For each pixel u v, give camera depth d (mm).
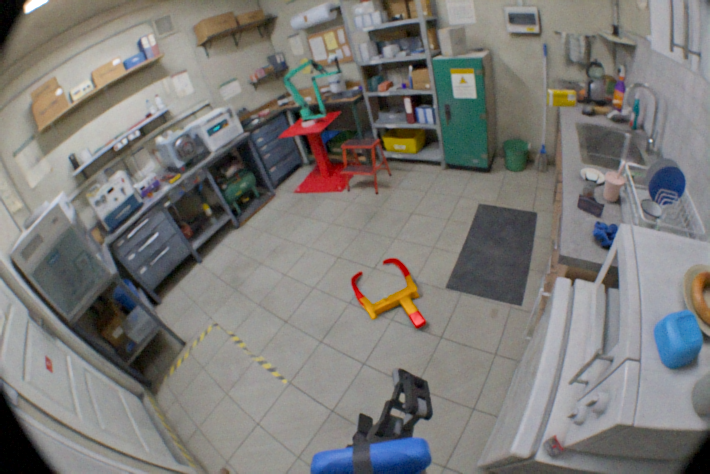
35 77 1126
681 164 684
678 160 711
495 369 1298
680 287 322
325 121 2894
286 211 3014
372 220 2547
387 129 3425
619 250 477
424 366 1428
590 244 717
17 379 348
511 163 2574
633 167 1077
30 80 1085
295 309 1952
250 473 1055
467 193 2529
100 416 750
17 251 745
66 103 1411
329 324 1795
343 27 2796
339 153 3498
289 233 2687
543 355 584
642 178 852
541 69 2065
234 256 2608
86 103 1717
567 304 665
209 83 2872
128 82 2049
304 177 3548
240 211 3120
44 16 741
